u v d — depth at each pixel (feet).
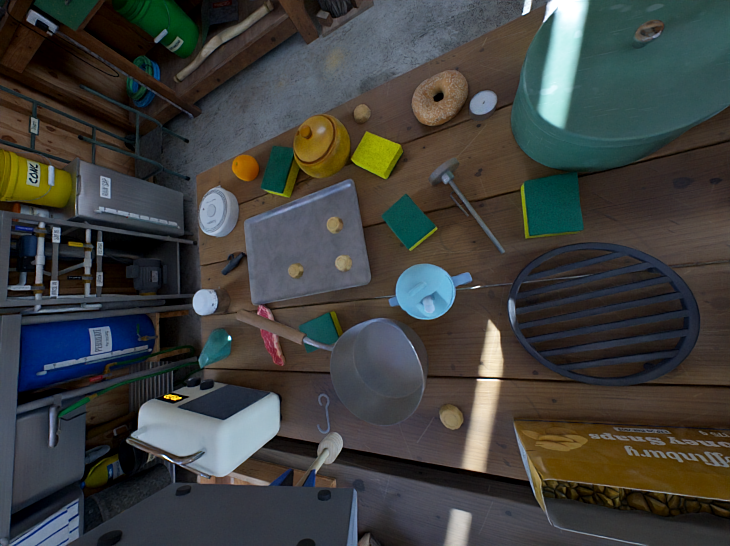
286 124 5.107
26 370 3.798
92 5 3.950
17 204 4.523
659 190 0.964
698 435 0.833
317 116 1.419
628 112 0.807
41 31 4.267
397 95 1.468
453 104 1.246
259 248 1.859
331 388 1.533
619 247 0.960
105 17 5.985
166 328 6.488
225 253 2.042
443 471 1.418
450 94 1.251
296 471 1.692
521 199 1.161
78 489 3.893
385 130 1.487
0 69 4.801
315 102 4.813
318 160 1.429
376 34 4.322
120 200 4.907
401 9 4.145
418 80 1.417
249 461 1.860
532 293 1.073
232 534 0.267
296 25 4.619
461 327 1.237
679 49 0.762
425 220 1.274
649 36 0.757
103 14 5.923
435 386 1.272
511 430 1.120
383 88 1.511
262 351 1.798
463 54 1.318
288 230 1.748
